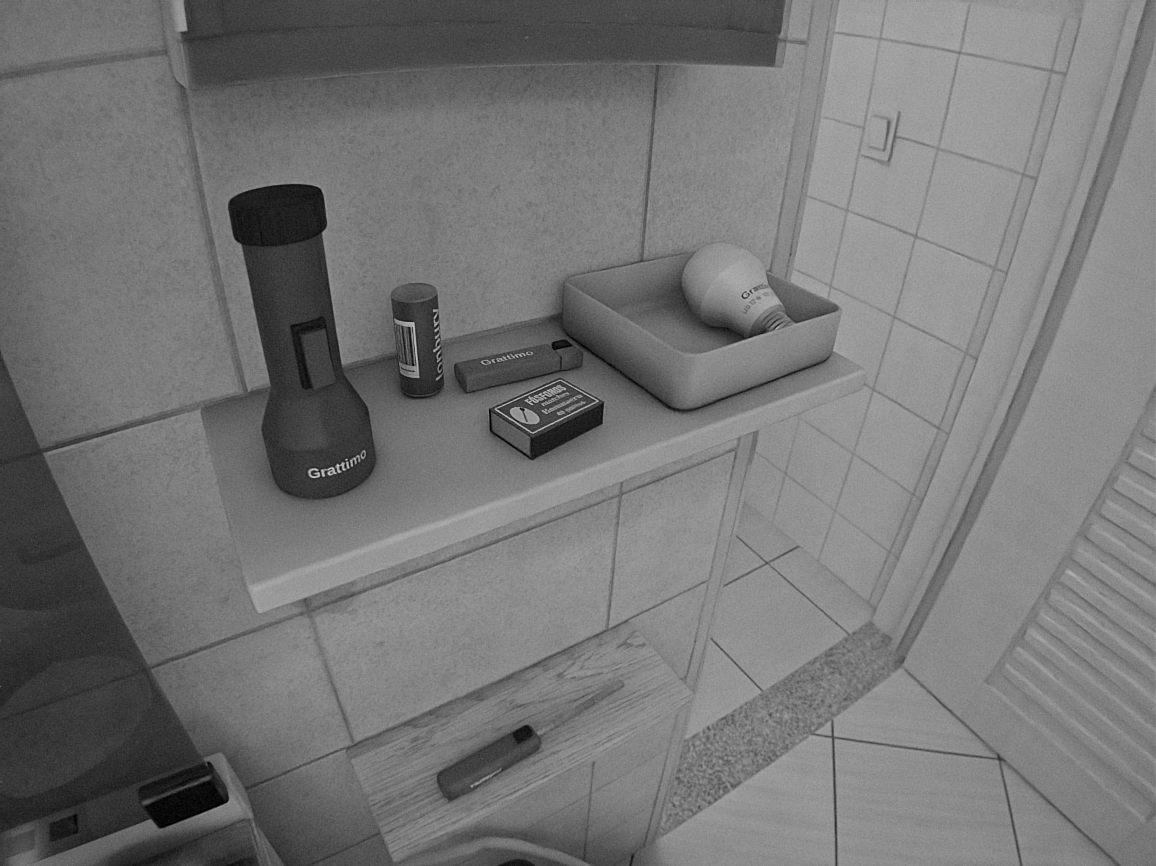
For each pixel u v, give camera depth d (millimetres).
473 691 691
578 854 1117
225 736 534
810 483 1947
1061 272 1117
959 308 1399
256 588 279
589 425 385
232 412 388
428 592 581
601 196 476
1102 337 1056
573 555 665
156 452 389
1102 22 937
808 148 559
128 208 316
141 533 408
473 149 407
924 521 1576
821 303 467
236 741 544
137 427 375
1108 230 998
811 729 1527
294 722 571
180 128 312
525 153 427
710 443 404
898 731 1520
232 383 397
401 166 388
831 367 465
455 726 657
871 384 1666
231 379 395
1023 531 1286
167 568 430
